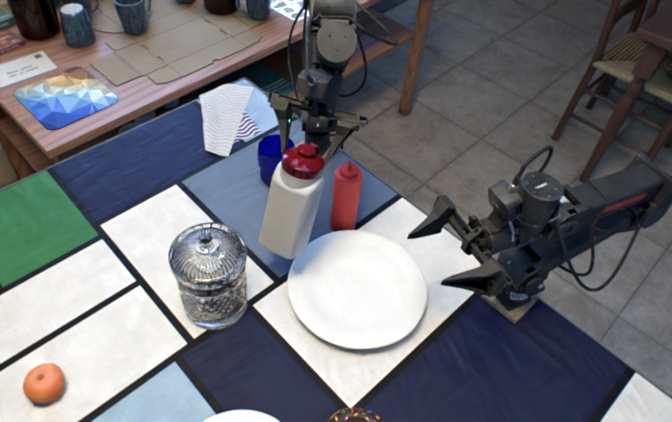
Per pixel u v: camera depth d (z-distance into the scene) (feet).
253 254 3.690
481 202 7.700
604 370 3.228
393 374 3.152
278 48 5.711
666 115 9.277
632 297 6.720
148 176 4.142
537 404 3.069
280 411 2.978
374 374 3.147
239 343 3.241
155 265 3.593
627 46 7.867
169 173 4.174
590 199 2.904
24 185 4.021
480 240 2.665
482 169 8.164
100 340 3.214
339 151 4.431
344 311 3.387
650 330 6.412
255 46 5.595
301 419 2.953
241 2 6.177
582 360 3.265
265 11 5.841
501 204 2.514
